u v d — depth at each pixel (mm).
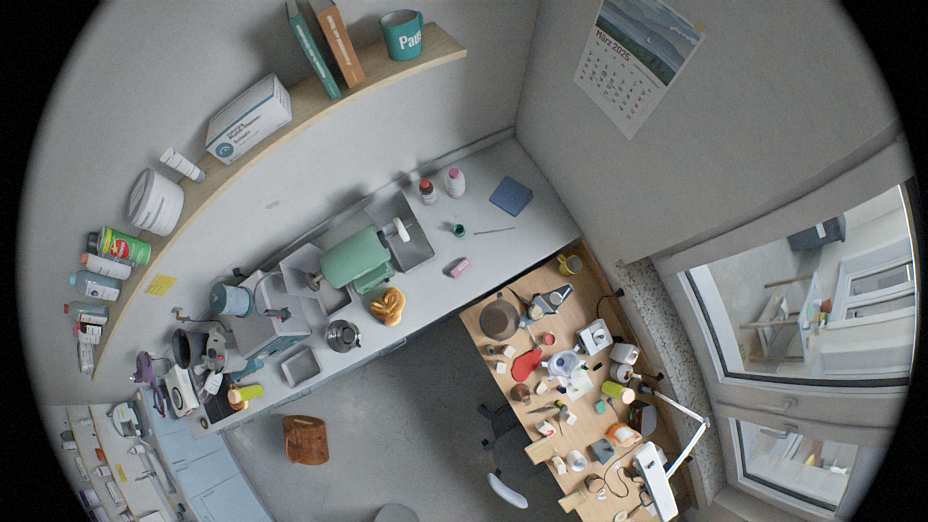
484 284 1070
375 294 1061
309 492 1589
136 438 731
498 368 1000
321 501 1575
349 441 1722
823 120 109
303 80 460
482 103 913
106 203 227
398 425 1762
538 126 988
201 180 407
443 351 1880
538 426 987
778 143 227
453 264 1086
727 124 320
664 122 473
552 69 707
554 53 648
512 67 786
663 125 481
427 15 474
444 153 1107
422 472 1681
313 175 790
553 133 926
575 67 618
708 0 177
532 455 998
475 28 571
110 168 194
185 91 265
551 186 1168
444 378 1840
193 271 715
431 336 1901
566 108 774
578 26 498
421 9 450
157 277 563
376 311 1008
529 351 1106
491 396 1813
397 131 838
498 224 1120
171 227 380
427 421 1772
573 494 945
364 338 1025
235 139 376
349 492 1616
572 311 1146
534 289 1166
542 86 808
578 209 1060
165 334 821
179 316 776
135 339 624
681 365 850
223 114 353
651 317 893
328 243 1106
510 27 606
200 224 592
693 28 251
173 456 882
